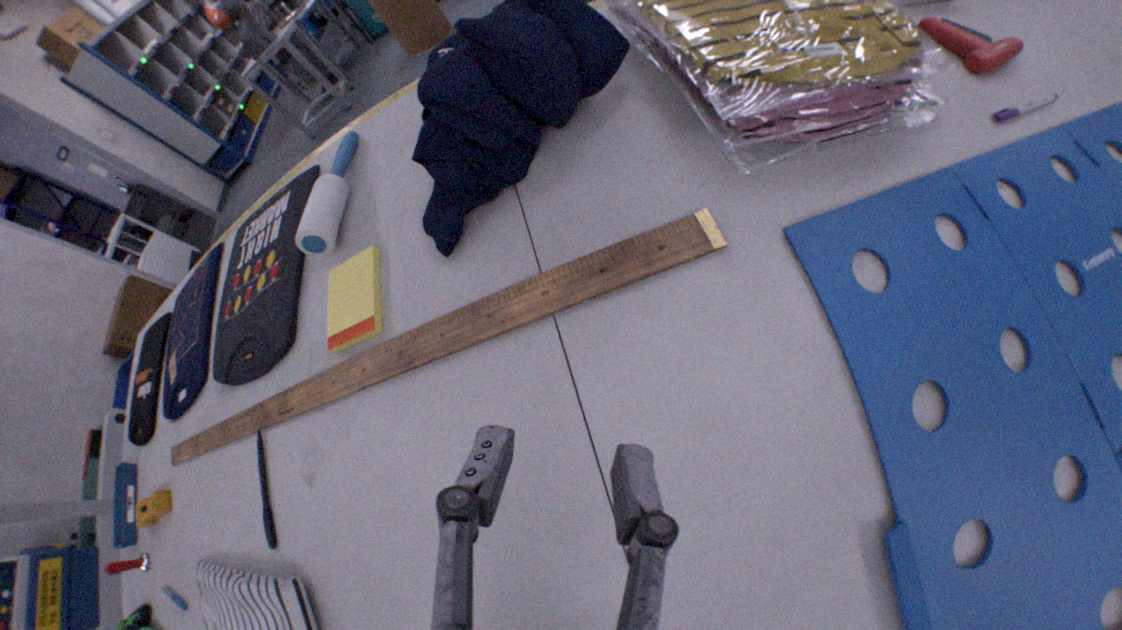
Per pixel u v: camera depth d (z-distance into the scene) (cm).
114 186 226.3
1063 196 16.3
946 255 19.9
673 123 31.8
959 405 16.9
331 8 349.5
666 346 26.2
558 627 21.7
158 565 38.5
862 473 19.0
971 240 19.3
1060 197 16.4
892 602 15.0
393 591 25.8
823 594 17.1
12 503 66.1
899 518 16.4
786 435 21.8
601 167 32.4
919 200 21.8
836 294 22.6
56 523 80.3
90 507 41.8
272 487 33.4
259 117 286.2
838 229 23.7
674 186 29.8
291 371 37.1
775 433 22.1
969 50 22.2
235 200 253.9
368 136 46.7
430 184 38.3
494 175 33.2
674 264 27.2
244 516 33.8
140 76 159.0
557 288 29.3
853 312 21.8
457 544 7.6
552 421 26.9
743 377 23.9
